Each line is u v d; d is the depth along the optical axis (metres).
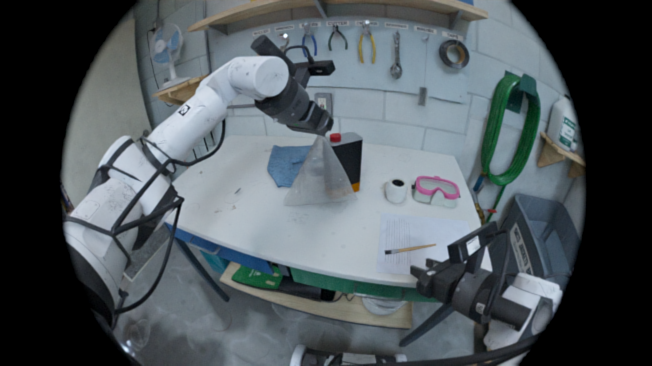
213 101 0.268
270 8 0.638
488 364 0.086
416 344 0.952
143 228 0.193
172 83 0.835
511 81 0.530
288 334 1.078
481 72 0.640
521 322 0.125
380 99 0.877
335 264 0.505
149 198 0.210
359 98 0.902
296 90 0.364
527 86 0.480
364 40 0.720
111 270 0.099
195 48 0.895
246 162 0.918
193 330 1.015
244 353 0.947
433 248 0.515
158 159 0.234
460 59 0.623
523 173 0.808
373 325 0.945
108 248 0.105
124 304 0.999
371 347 0.985
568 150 0.466
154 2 0.656
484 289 0.226
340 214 0.644
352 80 0.843
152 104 1.227
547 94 0.509
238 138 1.145
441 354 0.852
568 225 0.616
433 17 0.575
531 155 0.733
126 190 0.175
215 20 0.618
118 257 0.119
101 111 0.780
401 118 0.900
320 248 0.547
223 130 0.348
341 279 0.570
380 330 1.071
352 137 0.623
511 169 0.786
